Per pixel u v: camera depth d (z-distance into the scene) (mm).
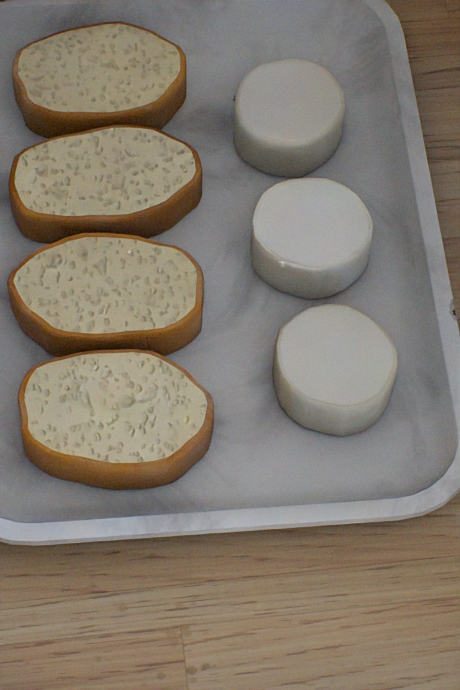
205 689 662
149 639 672
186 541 694
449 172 792
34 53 791
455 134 804
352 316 717
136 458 686
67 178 757
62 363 707
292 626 676
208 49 823
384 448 715
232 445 714
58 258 734
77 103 778
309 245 736
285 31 830
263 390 727
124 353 710
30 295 724
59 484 703
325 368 705
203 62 819
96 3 820
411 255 759
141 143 767
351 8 827
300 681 665
